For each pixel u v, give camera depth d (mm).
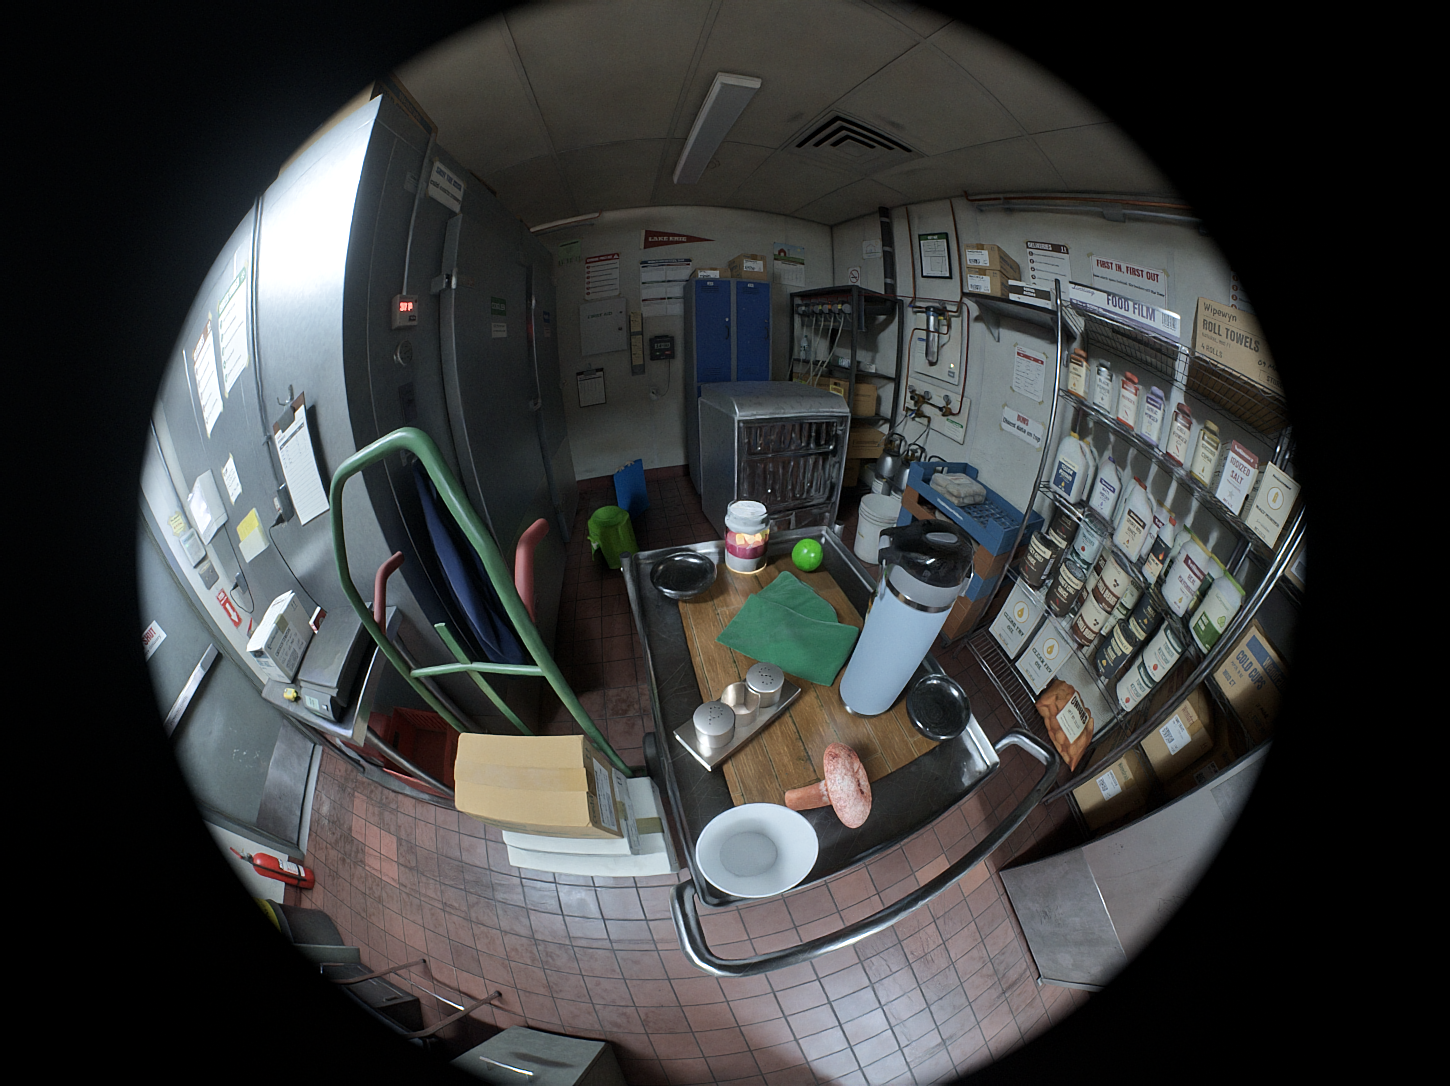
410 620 600
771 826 231
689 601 559
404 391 485
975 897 334
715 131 492
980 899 311
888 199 1025
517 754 459
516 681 1102
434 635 649
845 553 650
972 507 1389
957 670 1343
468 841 593
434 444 243
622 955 345
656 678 440
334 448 296
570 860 468
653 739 966
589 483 2963
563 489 2253
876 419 2448
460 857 504
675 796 299
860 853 220
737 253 2022
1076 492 655
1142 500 323
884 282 1602
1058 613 781
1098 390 402
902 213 1106
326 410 237
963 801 770
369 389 338
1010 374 1084
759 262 1829
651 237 1777
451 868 430
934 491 1377
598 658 1512
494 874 510
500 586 324
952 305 1257
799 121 381
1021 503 1266
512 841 407
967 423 1545
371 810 410
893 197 968
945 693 364
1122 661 396
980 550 1136
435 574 697
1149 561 306
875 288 1850
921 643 274
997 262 623
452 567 641
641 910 550
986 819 645
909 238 1200
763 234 1920
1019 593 1123
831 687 417
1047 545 864
